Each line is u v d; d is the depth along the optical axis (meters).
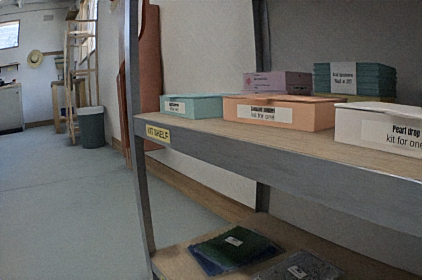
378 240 0.529
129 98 0.570
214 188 1.153
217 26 0.970
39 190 1.406
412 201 0.133
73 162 2.034
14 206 1.152
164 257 0.657
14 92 3.858
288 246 0.670
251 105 0.384
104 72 2.562
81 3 3.902
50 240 0.886
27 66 4.356
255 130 0.333
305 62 0.675
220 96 0.473
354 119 0.229
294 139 0.272
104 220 1.092
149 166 1.746
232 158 0.302
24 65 4.313
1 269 0.635
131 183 1.558
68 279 0.673
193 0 1.074
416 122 0.169
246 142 0.279
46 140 3.090
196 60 1.127
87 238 0.934
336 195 0.192
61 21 4.574
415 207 0.130
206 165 1.181
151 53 1.334
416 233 0.128
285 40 0.718
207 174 1.184
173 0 1.218
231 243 0.650
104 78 2.584
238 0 0.846
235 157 0.298
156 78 1.358
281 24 0.717
